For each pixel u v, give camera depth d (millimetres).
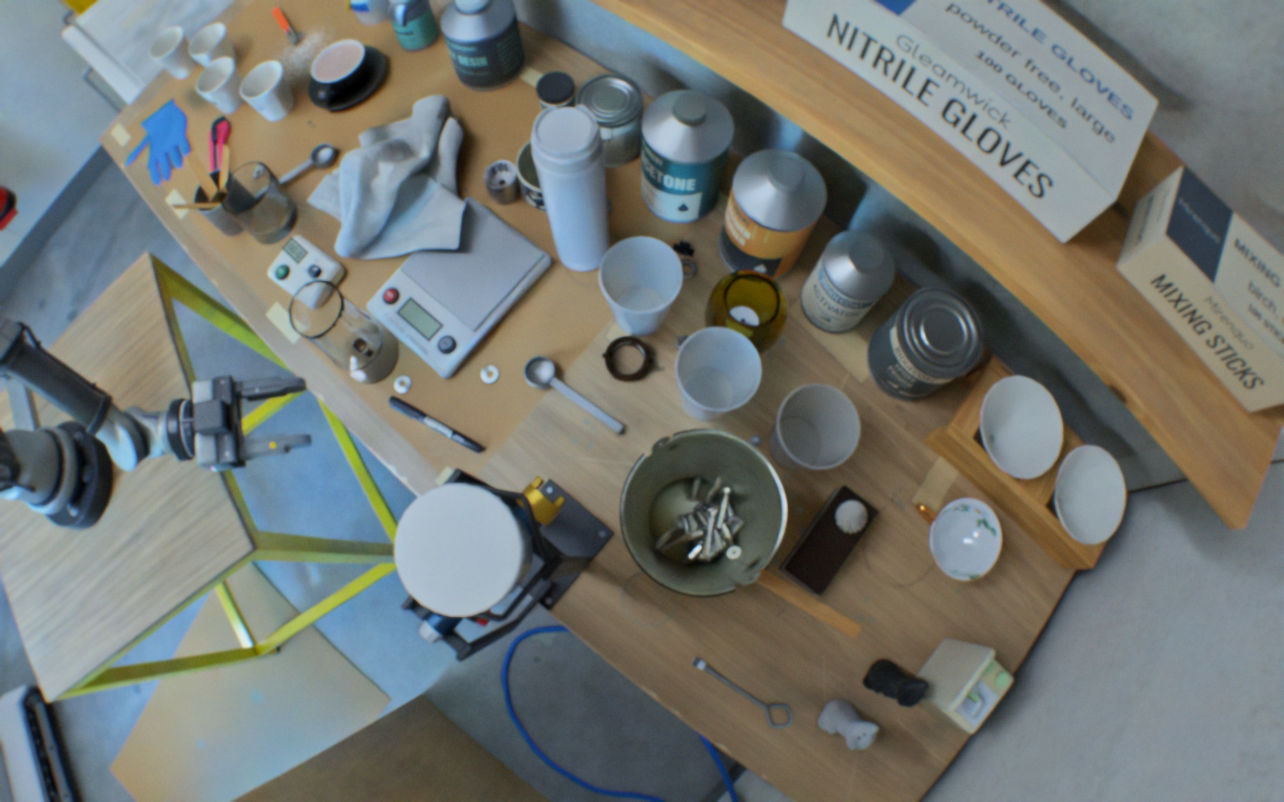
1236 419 356
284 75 866
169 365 864
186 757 1529
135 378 860
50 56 1499
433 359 812
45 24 1438
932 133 393
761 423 824
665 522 797
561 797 1549
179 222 887
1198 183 327
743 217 733
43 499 709
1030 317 742
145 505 821
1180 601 569
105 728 1535
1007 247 377
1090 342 365
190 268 1838
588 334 845
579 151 602
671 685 762
